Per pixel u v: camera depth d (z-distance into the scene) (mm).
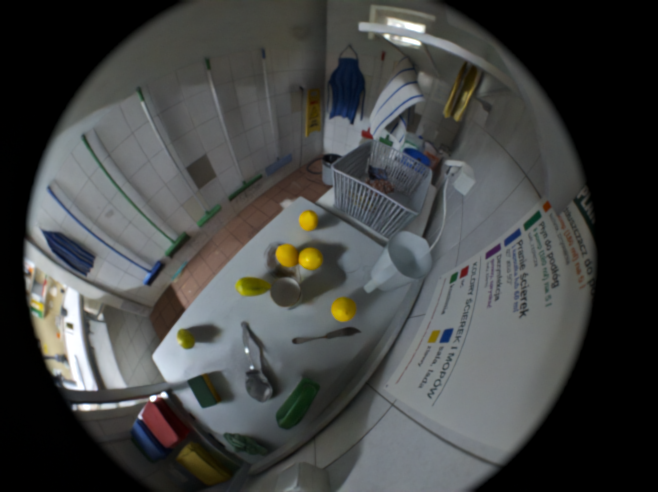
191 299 1254
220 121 853
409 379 187
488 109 187
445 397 98
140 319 1097
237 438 215
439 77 242
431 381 141
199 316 391
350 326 390
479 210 251
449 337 172
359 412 218
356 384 285
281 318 400
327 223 529
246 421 262
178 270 1307
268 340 374
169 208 959
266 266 463
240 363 342
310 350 364
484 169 258
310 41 625
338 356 356
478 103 312
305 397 248
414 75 209
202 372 318
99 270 516
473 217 274
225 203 1456
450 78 435
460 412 62
